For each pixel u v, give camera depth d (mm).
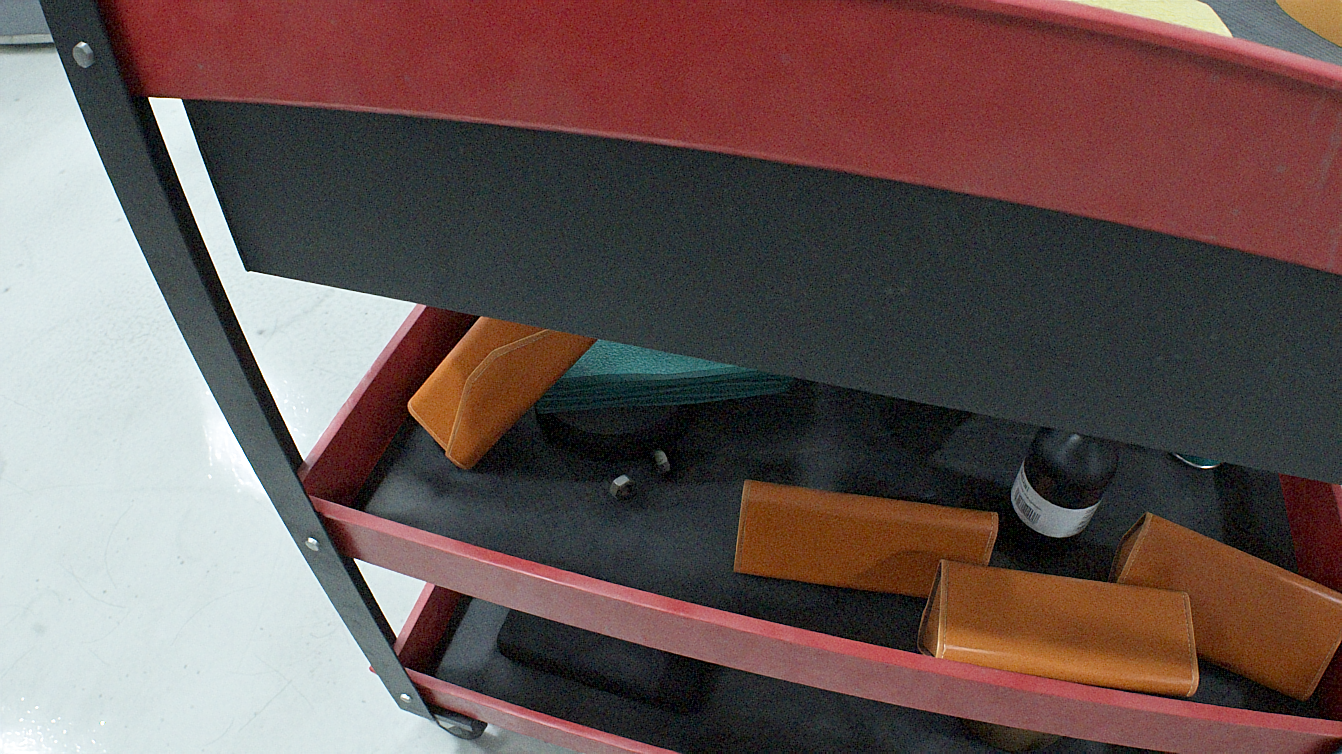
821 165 272
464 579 553
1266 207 229
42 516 1084
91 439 1194
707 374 639
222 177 367
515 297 365
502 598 555
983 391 324
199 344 439
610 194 313
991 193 260
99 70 319
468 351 598
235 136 347
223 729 875
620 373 639
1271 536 574
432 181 333
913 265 295
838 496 533
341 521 539
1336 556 502
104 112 336
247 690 912
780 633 476
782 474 638
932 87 241
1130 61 216
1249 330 267
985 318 300
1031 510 552
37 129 2009
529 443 664
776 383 648
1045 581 487
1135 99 223
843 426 671
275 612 990
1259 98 208
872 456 648
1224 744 443
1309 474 299
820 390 699
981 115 242
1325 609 455
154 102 2051
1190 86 214
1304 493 568
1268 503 597
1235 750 445
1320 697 473
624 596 495
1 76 2348
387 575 1033
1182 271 261
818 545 541
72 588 1000
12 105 2154
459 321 750
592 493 628
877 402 688
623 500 624
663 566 583
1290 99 205
